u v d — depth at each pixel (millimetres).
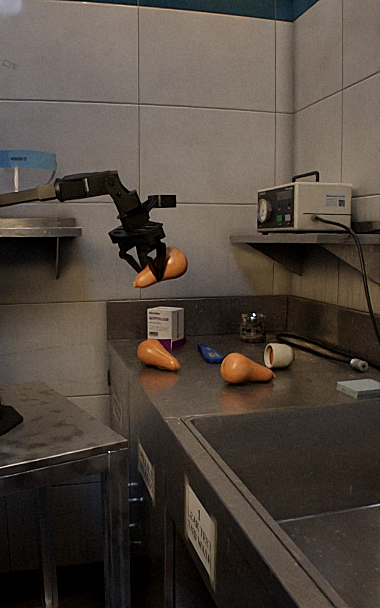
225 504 589
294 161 1640
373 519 937
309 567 465
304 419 930
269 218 1382
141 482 1132
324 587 435
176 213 1597
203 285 1648
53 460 875
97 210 1545
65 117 1487
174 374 1176
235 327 1674
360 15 1246
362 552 834
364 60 1247
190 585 944
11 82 1441
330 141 1427
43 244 1525
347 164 1353
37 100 1463
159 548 970
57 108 1479
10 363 1552
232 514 566
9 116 1453
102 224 1554
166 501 898
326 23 1401
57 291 1553
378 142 1218
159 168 1567
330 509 966
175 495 832
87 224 1544
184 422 865
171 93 1542
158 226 951
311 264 1568
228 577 592
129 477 1296
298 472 941
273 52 1591
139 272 1060
